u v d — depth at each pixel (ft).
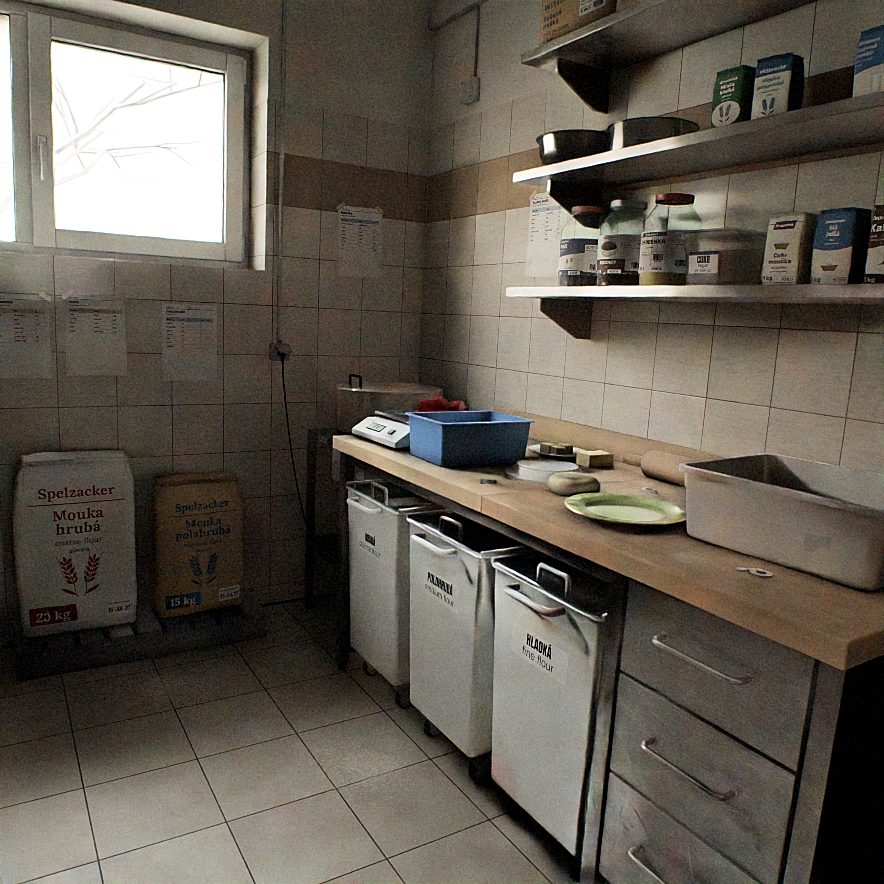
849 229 4.922
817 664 3.585
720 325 6.558
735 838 3.995
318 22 9.532
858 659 3.401
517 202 8.967
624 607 4.679
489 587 6.167
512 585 5.545
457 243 10.150
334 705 7.951
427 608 6.897
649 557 4.445
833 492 5.110
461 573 6.327
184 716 7.571
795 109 5.369
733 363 6.458
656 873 4.509
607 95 7.544
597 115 7.728
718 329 6.574
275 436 10.199
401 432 7.630
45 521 8.149
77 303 8.614
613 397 7.739
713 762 4.105
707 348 6.687
